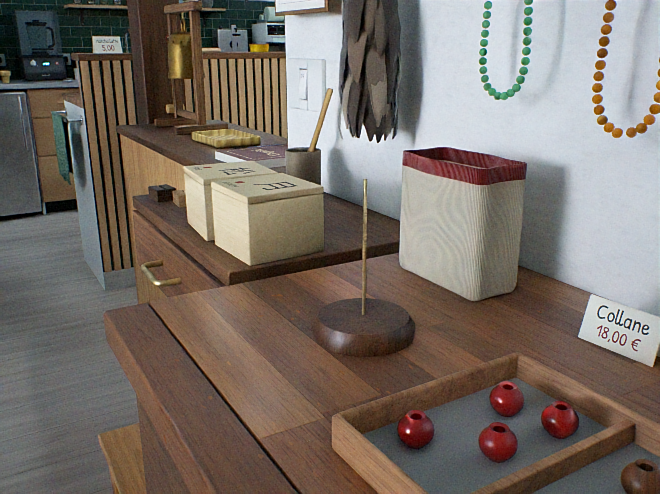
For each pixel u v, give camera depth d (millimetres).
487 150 682
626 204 547
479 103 681
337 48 910
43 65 4463
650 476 305
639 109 523
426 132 766
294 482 335
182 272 779
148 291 1836
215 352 477
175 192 914
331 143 966
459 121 712
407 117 793
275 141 1521
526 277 630
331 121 956
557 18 578
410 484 301
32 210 4397
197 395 419
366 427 368
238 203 660
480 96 678
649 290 541
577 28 562
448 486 323
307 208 684
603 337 484
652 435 348
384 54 719
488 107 670
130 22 1872
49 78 4489
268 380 437
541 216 631
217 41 5205
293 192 669
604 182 562
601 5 538
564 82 583
